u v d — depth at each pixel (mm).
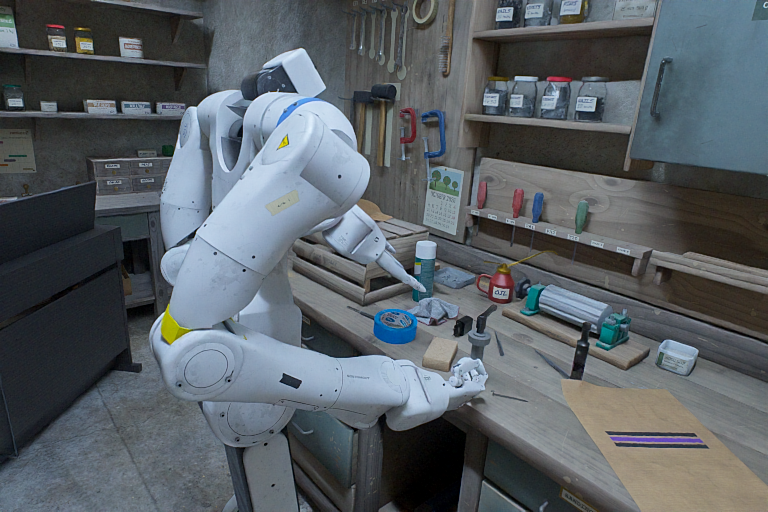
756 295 1127
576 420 960
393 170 1992
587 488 810
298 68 702
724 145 952
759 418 1000
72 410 2259
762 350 1133
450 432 1758
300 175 529
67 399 2212
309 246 1578
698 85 969
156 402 2350
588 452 872
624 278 1353
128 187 3006
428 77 1767
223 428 768
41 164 2864
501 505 1002
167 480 1887
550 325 1309
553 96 1334
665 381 1119
